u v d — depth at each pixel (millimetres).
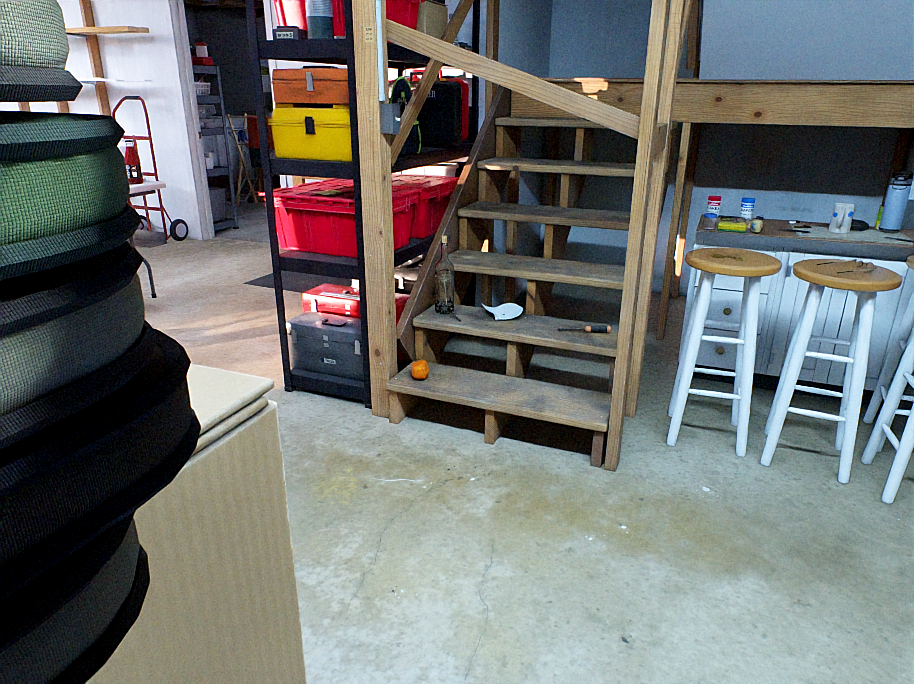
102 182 111
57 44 105
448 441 2536
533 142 4165
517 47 3620
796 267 2219
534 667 1542
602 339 2516
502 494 2205
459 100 3039
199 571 223
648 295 2539
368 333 2599
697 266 2286
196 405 228
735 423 2669
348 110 2407
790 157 3888
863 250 2578
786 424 2695
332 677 1510
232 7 8958
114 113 5493
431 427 2641
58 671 115
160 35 5314
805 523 2072
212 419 220
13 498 103
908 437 2099
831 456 2459
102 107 5707
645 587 1796
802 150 3852
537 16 3868
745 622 1680
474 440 2546
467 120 3355
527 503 2158
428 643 1606
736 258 2328
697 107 3142
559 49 4180
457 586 1792
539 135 4267
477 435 2583
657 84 1866
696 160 4091
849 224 2718
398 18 2506
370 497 2181
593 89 3295
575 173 2990
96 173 109
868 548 1960
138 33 5390
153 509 199
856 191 3817
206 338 3561
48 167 100
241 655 253
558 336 2543
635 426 2666
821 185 3875
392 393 2619
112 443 119
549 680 1508
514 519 2077
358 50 2213
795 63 2842
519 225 4146
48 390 108
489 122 3246
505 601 1741
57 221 102
